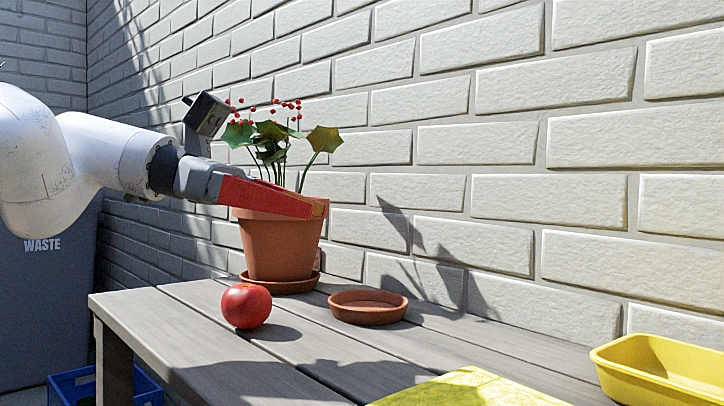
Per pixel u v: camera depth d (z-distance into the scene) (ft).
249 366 1.581
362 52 2.873
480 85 2.240
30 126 1.384
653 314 1.709
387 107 2.713
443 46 2.400
